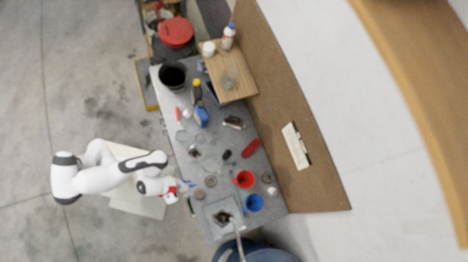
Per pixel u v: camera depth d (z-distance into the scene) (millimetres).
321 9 881
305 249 1646
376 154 841
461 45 382
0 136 2318
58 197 898
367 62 764
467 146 308
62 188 894
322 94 1048
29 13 2807
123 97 2687
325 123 1087
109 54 2809
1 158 2256
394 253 842
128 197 1541
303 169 1349
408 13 370
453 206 283
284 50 1219
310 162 1260
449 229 593
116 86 2710
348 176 1028
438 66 344
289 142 1416
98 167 982
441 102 321
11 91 2480
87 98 2616
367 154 886
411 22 363
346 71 871
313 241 1500
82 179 904
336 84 945
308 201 1390
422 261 709
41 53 2675
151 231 2343
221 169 1720
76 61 2719
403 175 741
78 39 2804
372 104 799
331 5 825
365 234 998
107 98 2654
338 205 1117
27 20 2772
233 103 1875
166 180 1211
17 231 2086
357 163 953
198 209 1620
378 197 879
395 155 757
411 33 353
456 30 394
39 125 2439
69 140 2456
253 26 1398
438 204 624
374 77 756
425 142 312
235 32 1531
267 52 1345
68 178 904
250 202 1625
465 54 376
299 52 1108
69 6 2925
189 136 1751
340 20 812
